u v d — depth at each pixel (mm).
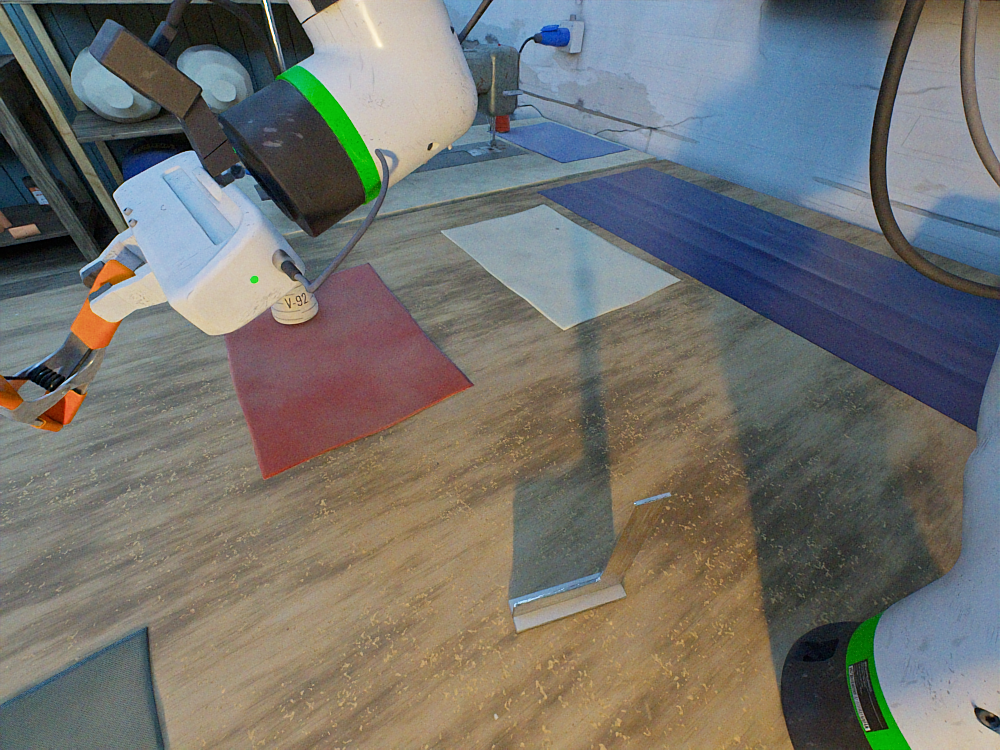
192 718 300
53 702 303
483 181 1137
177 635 338
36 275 2187
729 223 962
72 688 310
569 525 414
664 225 946
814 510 431
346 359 589
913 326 674
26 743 287
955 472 469
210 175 289
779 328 665
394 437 490
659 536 408
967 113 178
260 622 346
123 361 577
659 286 749
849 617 357
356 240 259
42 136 2268
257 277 256
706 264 814
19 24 2076
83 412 508
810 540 407
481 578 375
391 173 333
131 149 2382
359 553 390
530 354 606
